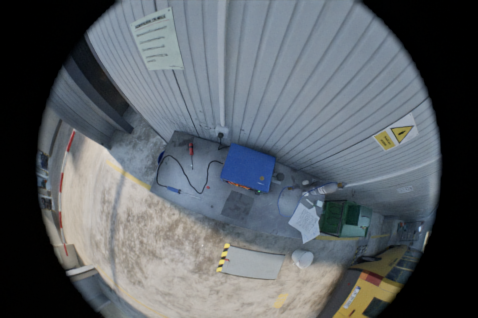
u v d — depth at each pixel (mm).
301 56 245
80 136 1636
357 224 854
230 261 1551
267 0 104
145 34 193
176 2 98
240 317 1192
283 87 387
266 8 130
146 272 1275
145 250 1406
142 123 1943
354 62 162
